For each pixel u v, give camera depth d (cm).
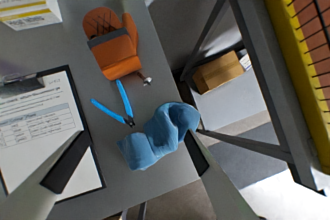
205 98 87.3
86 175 22.6
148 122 23.0
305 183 27.6
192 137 7.0
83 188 22.6
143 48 23.3
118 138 23.2
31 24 21.5
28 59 22.2
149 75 23.4
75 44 22.6
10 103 21.7
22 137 21.9
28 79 20.7
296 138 25.9
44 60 22.3
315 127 23.9
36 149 22.0
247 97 89.0
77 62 22.7
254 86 89.3
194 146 6.6
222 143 106.3
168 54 68.4
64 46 22.5
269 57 25.1
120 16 23.0
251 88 89.2
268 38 24.7
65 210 22.7
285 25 22.6
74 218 22.8
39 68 22.3
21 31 22.1
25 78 20.7
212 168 5.1
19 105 21.8
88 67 22.8
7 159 21.8
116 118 22.2
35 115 22.0
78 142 5.7
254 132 107.9
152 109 23.5
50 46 22.4
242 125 107.7
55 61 22.5
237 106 88.7
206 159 5.6
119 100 23.2
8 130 21.7
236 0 30.2
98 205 23.1
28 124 21.9
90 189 22.6
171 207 104.7
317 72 24.1
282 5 22.0
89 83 22.8
